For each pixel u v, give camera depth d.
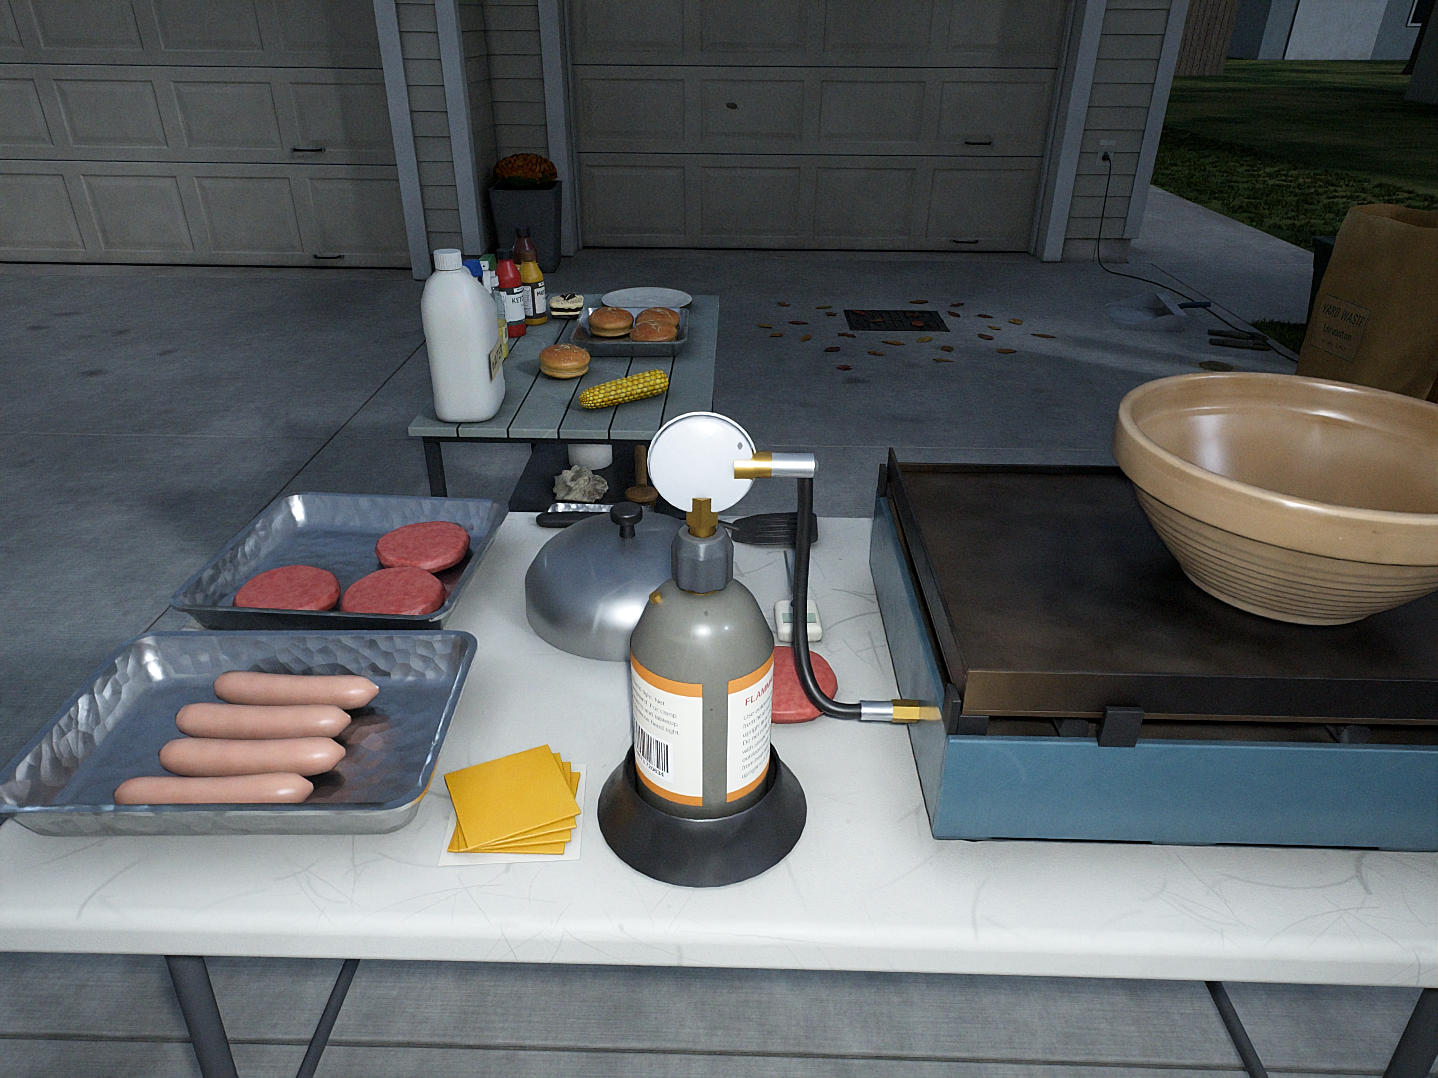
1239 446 0.844
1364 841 0.670
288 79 4.908
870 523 1.147
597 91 5.454
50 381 3.725
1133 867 0.687
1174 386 0.825
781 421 3.416
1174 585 0.771
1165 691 0.621
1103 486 0.932
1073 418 3.458
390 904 0.655
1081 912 0.653
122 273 5.234
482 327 1.667
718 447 0.585
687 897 0.661
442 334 1.651
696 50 5.342
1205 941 0.636
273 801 0.707
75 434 3.277
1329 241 4.130
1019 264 5.574
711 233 5.819
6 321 4.423
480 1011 1.397
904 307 4.748
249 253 5.334
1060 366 3.967
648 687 0.639
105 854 0.692
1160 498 0.691
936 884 0.672
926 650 0.726
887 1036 1.367
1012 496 0.911
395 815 0.687
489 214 5.259
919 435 3.310
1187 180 8.371
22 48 4.874
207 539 2.630
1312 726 0.782
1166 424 0.827
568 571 0.914
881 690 0.864
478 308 1.648
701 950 0.644
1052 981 1.446
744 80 5.410
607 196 5.726
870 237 5.806
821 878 0.676
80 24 4.814
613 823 0.702
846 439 3.275
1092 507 0.892
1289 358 4.062
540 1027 1.375
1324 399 0.825
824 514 2.784
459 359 1.674
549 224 5.168
